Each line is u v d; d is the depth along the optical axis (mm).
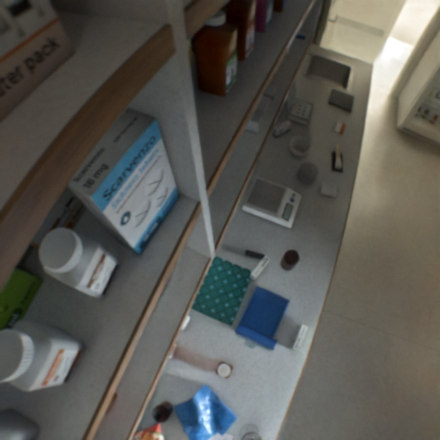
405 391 1686
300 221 1260
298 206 1292
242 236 1228
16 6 122
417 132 2575
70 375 307
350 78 1712
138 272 377
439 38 2105
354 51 3343
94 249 304
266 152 1421
